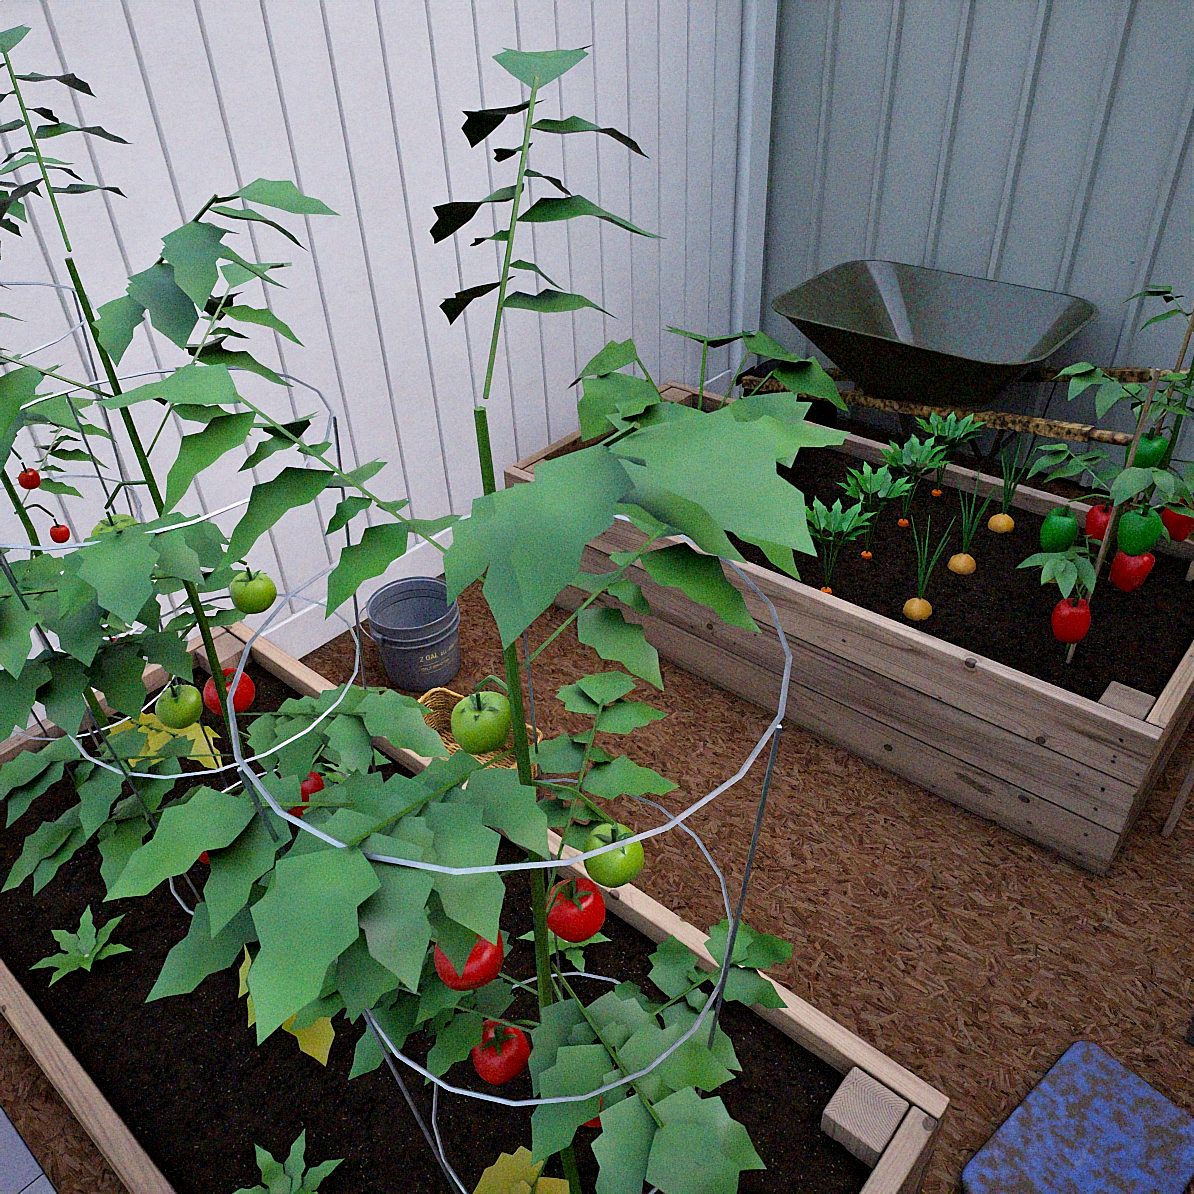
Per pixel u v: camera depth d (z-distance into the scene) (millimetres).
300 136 2243
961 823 2278
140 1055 1508
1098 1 2776
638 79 2995
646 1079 829
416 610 2831
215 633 2294
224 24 2030
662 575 744
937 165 3275
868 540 2591
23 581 1432
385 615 2779
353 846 599
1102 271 3094
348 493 2722
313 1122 1417
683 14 3042
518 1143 1381
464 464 3026
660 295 3466
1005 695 2081
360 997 747
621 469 484
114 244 2022
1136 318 3086
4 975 1577
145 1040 1529
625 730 1055
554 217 670
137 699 1034
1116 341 3163
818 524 2332
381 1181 1347
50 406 1334
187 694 1194
